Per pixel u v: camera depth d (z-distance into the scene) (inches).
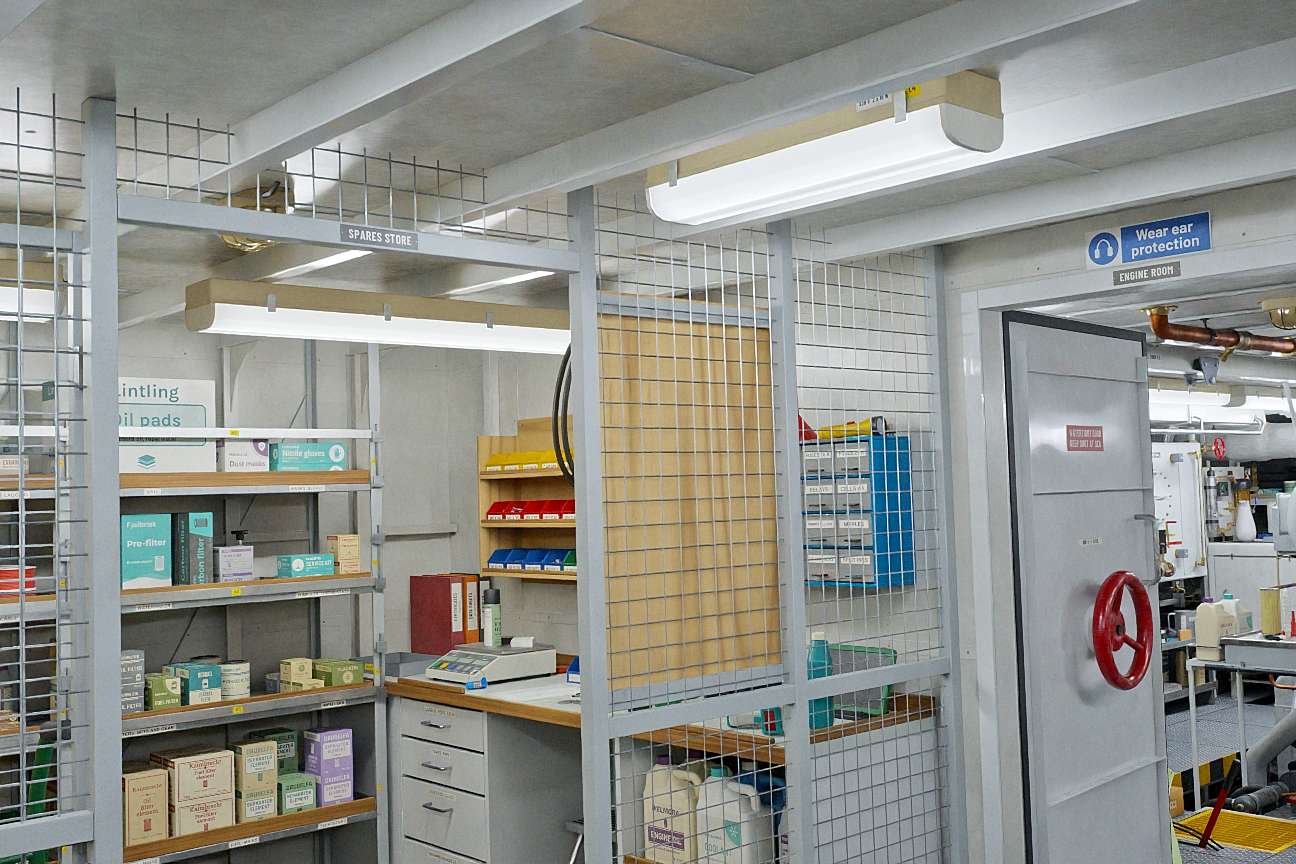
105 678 75.59
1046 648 139.62
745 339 114.50
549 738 162.31
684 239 109.92
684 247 130.41
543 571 170.47
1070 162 100.13
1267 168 93.28
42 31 66.33
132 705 151.02
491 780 156.18
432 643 189.19
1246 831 214.62
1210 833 204.36
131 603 149.63
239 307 122.80
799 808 114.64
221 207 82.02
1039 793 135.65
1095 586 149.26
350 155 91.90
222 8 63.99
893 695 136.74
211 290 121.10
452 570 200.13
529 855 159.24
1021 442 137.72
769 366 118.60
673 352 110.66
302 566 165.75
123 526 154.59
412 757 168.39
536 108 82.09
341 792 168.16
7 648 75.80
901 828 128.40
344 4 63.95
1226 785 202.21
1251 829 215.42
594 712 99.66
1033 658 136.37
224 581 159.22
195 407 157.84
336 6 64.18
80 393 78.66
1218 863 196.27
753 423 116.74
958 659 131.40
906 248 117.25
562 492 179.13
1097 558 150.07
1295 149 91.86
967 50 64.88
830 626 144.31
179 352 173.85
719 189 89.08
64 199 102.36
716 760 144.47
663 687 106.65
